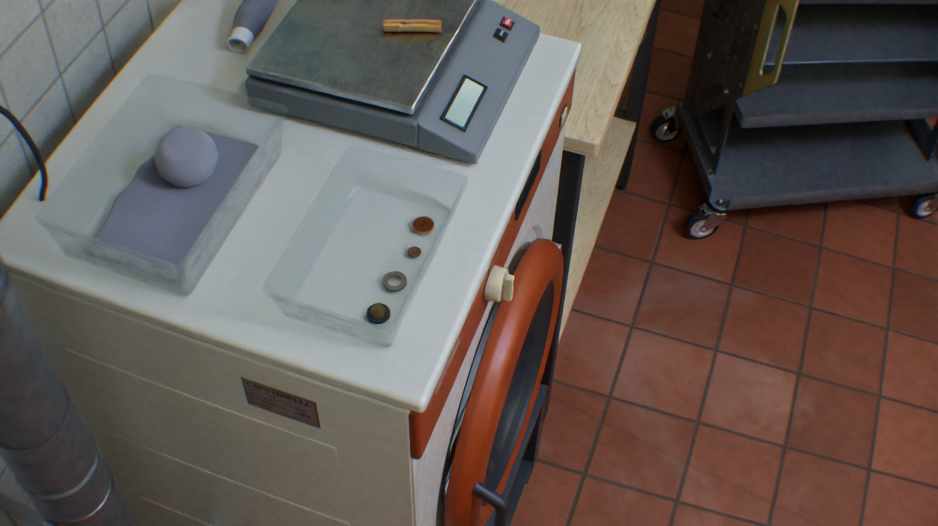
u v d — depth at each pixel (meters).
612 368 2.408
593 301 2.532
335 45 1.268
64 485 1.109
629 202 2.743
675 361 2.422
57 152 1.241
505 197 1.202
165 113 1.287
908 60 2.305
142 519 1.628
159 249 1.123
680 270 2.600
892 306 2.533
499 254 1.235
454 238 1.161
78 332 1.186
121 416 1.327
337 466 1.193
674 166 2.832
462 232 1.167
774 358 2.429
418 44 1.270
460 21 1.301
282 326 1.081
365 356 1.059
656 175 2.808
